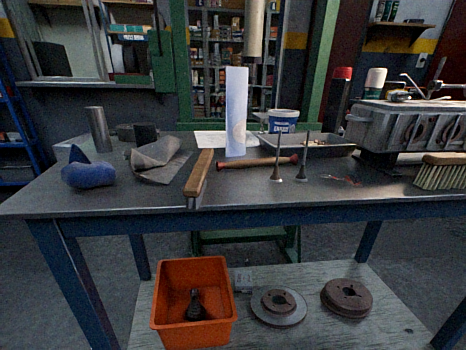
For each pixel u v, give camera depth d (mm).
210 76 5181
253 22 1116
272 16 4711
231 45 4941
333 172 628
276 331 1070
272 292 1192
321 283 1320
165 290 1158
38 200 461
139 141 714
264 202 476
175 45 1111
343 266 1440
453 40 2485
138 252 1209
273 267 1418
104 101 2516
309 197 499
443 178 534
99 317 634
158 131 851
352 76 1840
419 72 2776
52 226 472
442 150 600
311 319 1126
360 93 2812
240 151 725
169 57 1128
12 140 2452
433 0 2430
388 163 614
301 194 511
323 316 1141
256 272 1380
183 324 874
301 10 2333
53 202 456
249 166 627
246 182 558
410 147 583
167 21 2245
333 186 551
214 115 4147
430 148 591
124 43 4698
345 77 815
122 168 617
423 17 2496
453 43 2487
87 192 495
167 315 1120
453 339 958
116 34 4483
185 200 475
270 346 1011
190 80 2519
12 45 2191
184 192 424
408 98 572
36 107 2465
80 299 583
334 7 1115
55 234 482
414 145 581
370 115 582
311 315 1145
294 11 2330
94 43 2295
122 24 4291
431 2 2437
